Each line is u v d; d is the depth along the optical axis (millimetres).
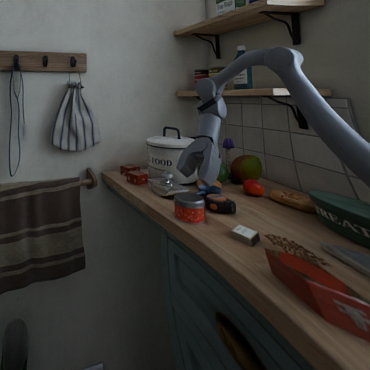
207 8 1488
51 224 1126
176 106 1410
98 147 1296
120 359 1240
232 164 1091
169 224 771
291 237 716
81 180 1182
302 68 1017
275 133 1094
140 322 1272
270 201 908
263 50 800
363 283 639
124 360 1243
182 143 1070
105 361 1225
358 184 925
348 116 920
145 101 1372
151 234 1321
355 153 662
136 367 1253
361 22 915
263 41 1159
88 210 1260
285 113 1059
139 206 940
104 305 1240
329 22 963
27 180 1209
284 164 1066
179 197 781
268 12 1007
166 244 830
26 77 1246
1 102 1211
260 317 581
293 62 717
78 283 1221
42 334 1172
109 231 1274
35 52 1246
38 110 1246
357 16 921
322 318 527
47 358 1172
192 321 746
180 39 1448
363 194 923
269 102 1119
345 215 768
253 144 1186
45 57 1249
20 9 1266
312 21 998
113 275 1261
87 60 1320
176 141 1084
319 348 489
